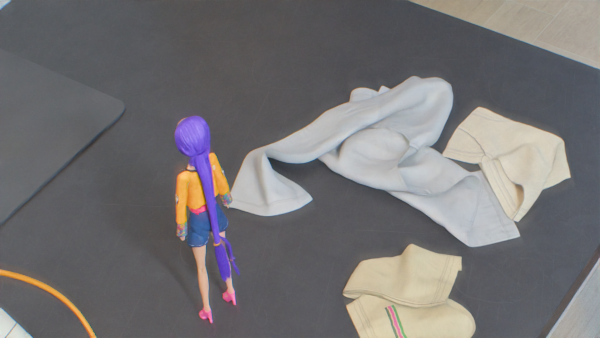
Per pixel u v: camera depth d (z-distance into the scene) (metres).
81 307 1.692
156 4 2.195
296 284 1.725
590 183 1.871
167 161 1.900
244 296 1.709
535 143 1.905
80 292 1.711
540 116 1.978
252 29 2.139
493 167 1.871
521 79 2.043
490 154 1.896
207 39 2.119
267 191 1.815
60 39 2.125
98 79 2.044
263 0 2.200
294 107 1.990
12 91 2.018
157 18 2.165
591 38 3.585
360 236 1.790
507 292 1.718
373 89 2.023
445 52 2.093
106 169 1.888
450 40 2.116
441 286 1.706
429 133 1.895
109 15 2.173
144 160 1.902
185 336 1.658
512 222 1.809
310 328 1.670
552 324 1.706
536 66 2.068
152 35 2.129
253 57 2.083
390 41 2.114
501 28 3.614
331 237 1.788
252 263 1.752
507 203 1.833
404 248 1.774
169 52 2.094
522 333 1.667
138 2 2.200
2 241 1.780
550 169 1.872
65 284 1.721
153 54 2.091
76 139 1.931
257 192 1.838
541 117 1.976
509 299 1.709
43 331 1.661
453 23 2.151
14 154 1.907
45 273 1.736
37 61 2.082
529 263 1.756
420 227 1.803
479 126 1.943
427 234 1.794
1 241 1.780
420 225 1.806
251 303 1.700
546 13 3.669
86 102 1.995
